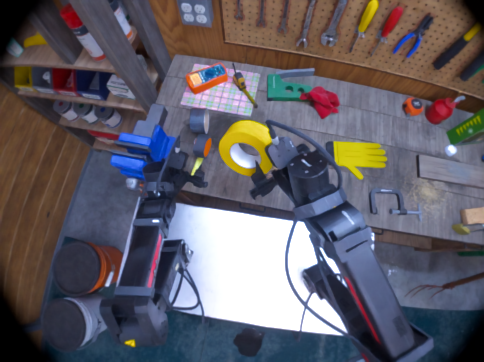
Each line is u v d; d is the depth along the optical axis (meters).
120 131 1.341
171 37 0.939
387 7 0.623
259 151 0.535
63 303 1.189
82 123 1.357
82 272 1.242
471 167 0.853
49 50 0.780
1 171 1.083
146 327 0.373
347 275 0.342
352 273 0.333
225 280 0.738
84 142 1.647
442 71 0.782
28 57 0.775
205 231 0.781
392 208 0.825
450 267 1.602
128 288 0.384
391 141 0.900
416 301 1.538
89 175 1.782
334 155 0.873
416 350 0.305
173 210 0.578
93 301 1.374
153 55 0.931
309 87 0.931
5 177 1.116
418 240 1.478
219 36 0.896
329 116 0.927
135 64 0.802
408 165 0.873
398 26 0.671
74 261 1.258
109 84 0.948
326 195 0.365
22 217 1.268
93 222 1.679
